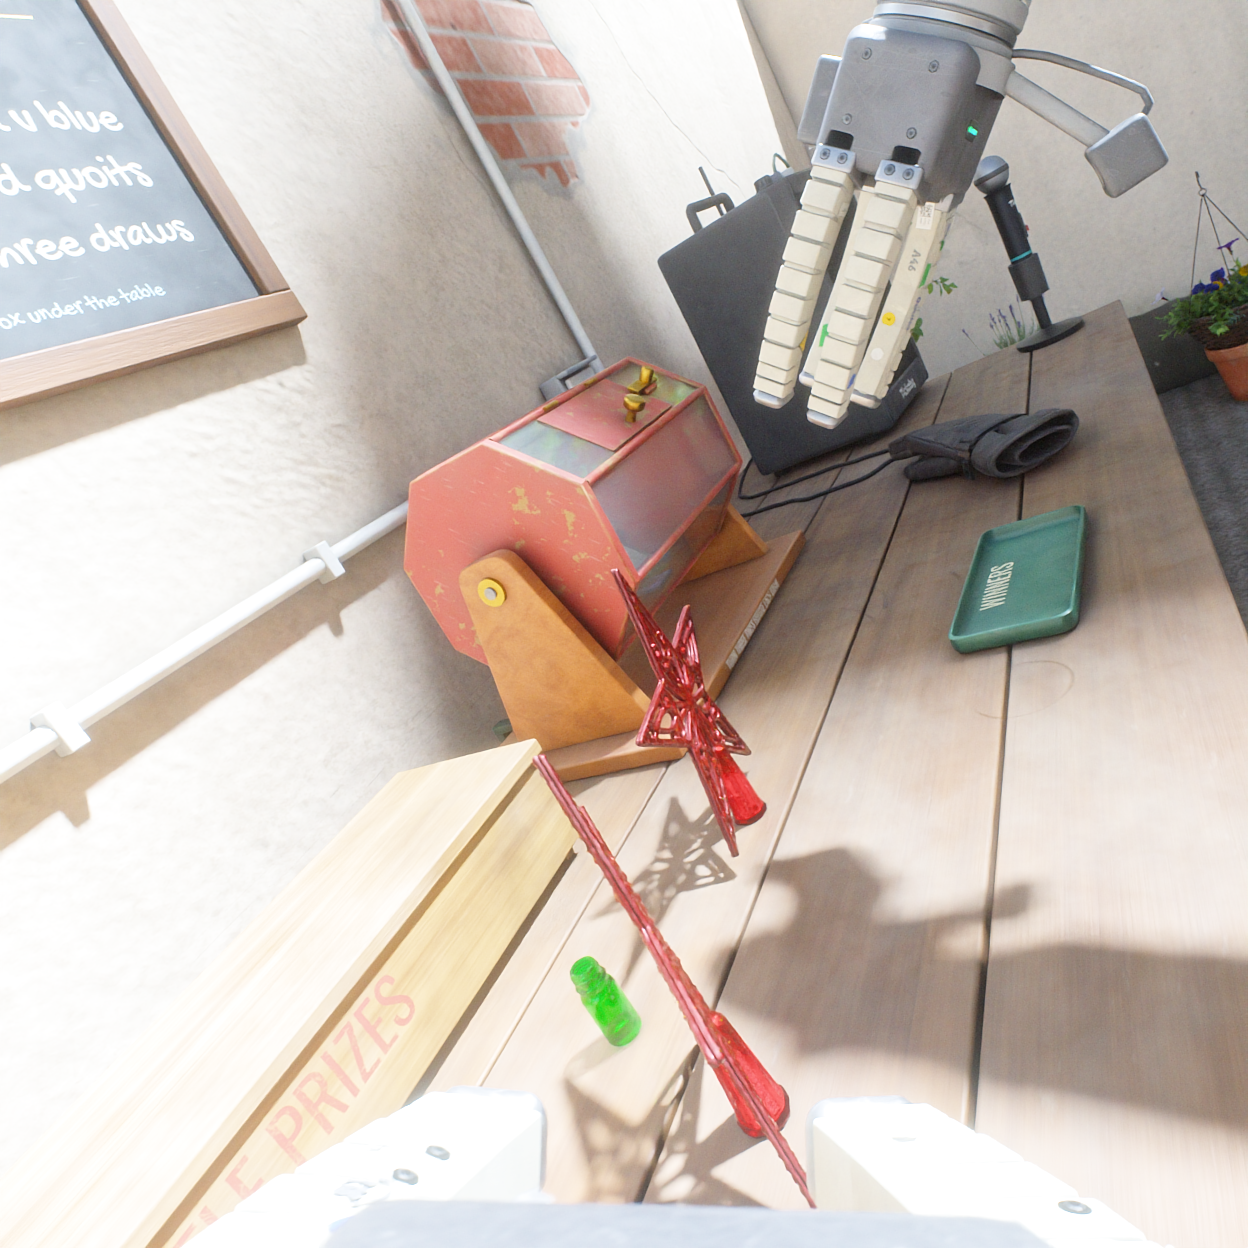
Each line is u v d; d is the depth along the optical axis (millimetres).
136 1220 360
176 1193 373
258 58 1031
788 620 864
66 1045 616
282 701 830
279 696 829
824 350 387
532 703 805
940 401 1364
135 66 861
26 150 756
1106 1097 304
